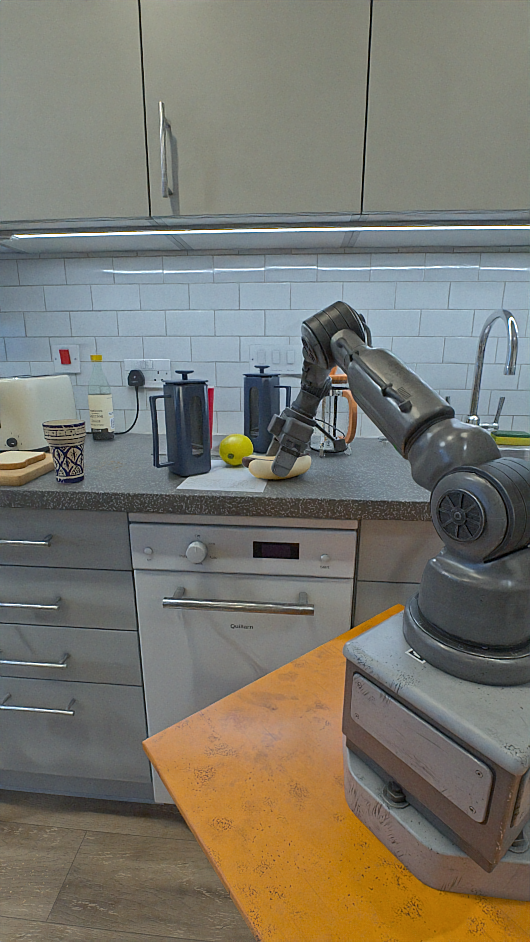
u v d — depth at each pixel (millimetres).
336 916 358
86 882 987
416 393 434
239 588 886
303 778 478
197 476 931
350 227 995
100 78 894
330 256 1242
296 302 1282
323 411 1077
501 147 870
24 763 1082
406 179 898
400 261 1230
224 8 846
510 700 356
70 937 890
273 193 925
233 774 482
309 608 819
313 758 502
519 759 306
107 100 904
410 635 420
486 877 364
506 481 356
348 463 1045
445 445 394
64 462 862
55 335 1364
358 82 861
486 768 324
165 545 869
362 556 861
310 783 472
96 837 1082
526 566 370
